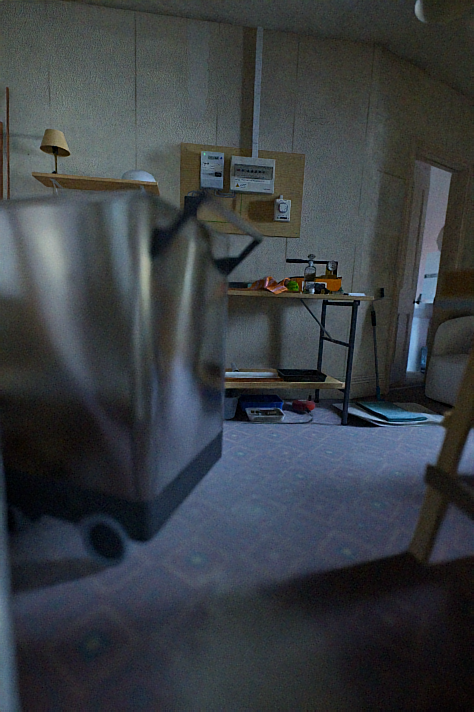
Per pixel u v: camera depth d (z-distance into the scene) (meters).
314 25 2.260
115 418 0.892
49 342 0.925
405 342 3.559
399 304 3.242
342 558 1.054
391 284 2.870
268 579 0.964
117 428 0.894
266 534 1.149
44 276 0.899
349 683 0.707
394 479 1.546
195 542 1.098
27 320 0.938
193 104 2.331
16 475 1.041
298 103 2.409
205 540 1.109
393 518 1.262
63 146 2.142
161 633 0.797
